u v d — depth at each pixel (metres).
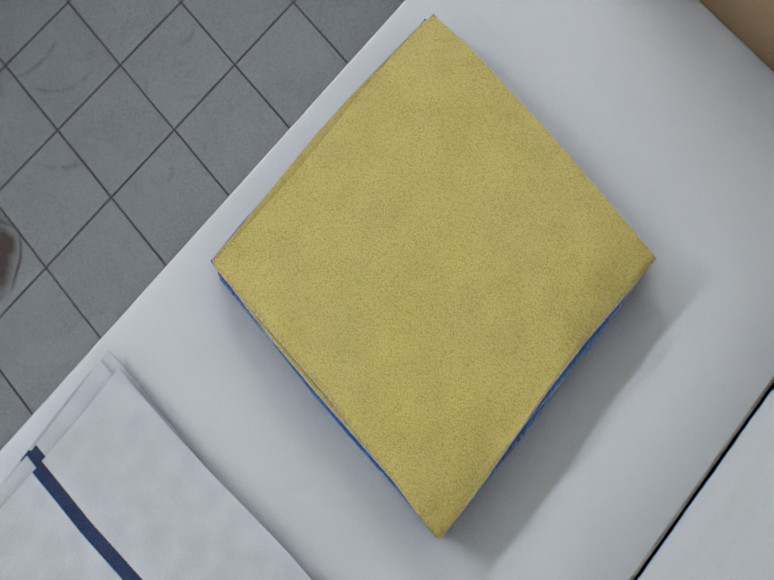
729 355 0.618
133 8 2.618
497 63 0.666
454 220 0.605
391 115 0.621
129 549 0.567
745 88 0.664
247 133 2.533
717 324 0.622
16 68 2.570
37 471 0.577
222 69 2.577
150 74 2.571
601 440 0.603
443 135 0.619
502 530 0.589
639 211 0.641
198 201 2.485
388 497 0.593
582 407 0.608
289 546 0.585
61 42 2.591
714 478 0.580
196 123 2.538
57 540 0.568
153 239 2.459
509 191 0.611
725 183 0.646
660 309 0.624
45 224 2.465
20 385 2.363
